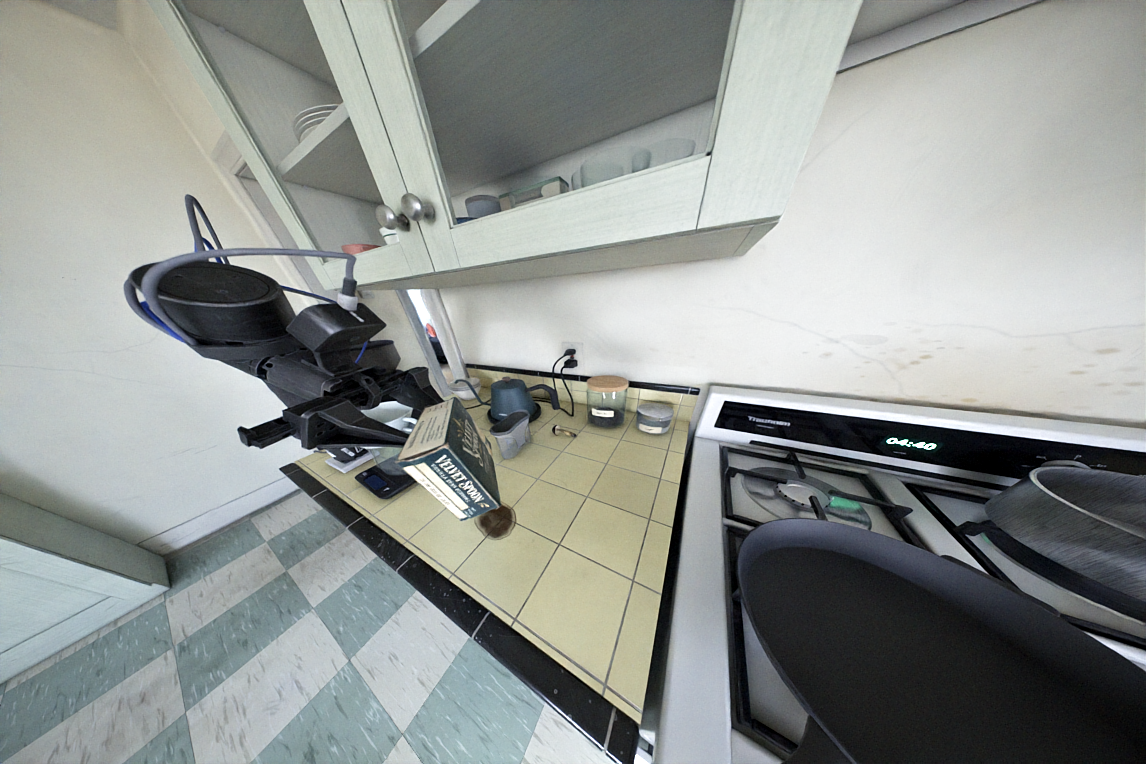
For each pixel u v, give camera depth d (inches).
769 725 8.15
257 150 16.55
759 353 19.95
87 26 31.97
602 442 23.38
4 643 30.36
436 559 13.78
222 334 6.62
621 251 11.51
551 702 8.67
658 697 9.27
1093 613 10.20
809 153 13.55
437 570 13.22
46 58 30.62
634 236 9.21
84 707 28.74
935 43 10.54
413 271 15.84
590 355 27.70
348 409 7.29
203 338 6.66
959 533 13.18
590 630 10.46
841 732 7.12
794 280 16.64
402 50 9.46
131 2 29.92
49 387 35.08
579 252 11.13
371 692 28.36
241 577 41.84
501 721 25.81
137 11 30.51
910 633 8.97
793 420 18.27
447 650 31.35
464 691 27.96
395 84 10.12
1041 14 9.40
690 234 8.98
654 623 10.53
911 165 12.35
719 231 8.59
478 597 11.89
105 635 35.29
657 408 24.16
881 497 15.60
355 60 10.32
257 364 7.70
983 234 12.49
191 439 46.51
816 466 18.55
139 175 36.97
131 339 39.35
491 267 14.05
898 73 11.25
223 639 33.94
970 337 14.50
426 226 13.39
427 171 11.59
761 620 9.58
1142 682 6.85
